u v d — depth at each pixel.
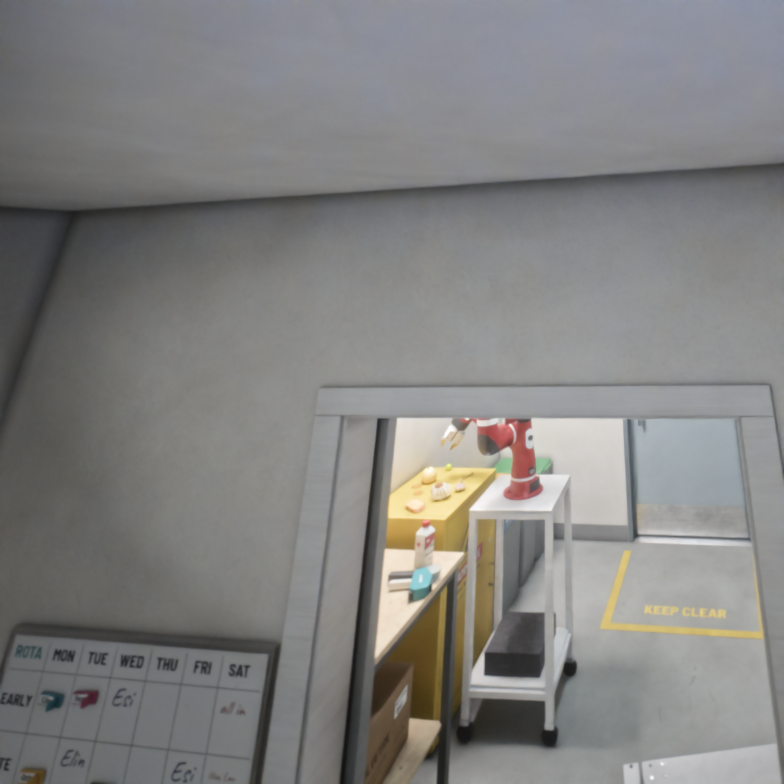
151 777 1.004
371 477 1.273
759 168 1.255
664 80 0.594
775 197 1.223
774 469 1.021
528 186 1.337
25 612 1.161
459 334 1.228
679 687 2.440
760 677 2.476
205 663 1.058
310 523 1.122
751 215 1.217
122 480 1.233
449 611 2.202
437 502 2.624
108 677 1.078
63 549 1.198
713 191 1.253
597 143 0.920
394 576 2.116
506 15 0.416
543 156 1.019
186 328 1.349
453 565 2.221
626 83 0.598
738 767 1.341
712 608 2.965
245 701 1.024
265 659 1.044
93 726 1.051
